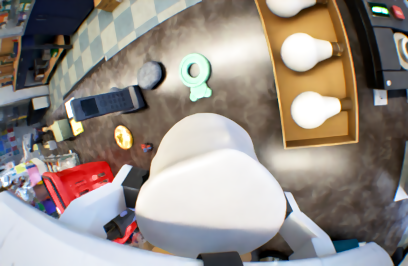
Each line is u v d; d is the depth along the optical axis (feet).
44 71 7.759
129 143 1.513
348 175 0.774
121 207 0.243
